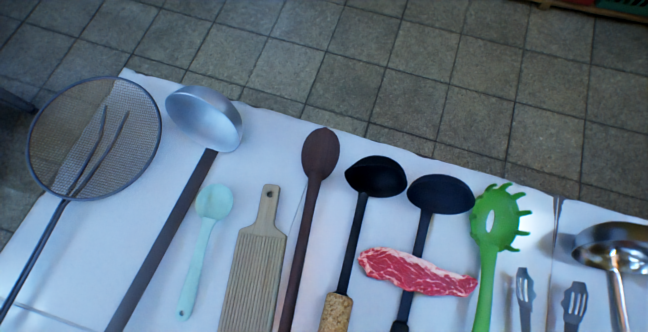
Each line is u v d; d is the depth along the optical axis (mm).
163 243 395
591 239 345
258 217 407
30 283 395
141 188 432
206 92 370
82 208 424
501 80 1436
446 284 367
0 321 369
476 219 405
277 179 433
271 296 375
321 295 384
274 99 1422
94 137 453
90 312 382
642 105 1381
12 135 1384
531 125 1359
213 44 1527
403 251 399
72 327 378
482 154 1321
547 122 1363
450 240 402
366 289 385
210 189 420
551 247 397
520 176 1286
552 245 398
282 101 1418
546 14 1552
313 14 1577
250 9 1594
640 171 1285
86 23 1579
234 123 382
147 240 409
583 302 377
